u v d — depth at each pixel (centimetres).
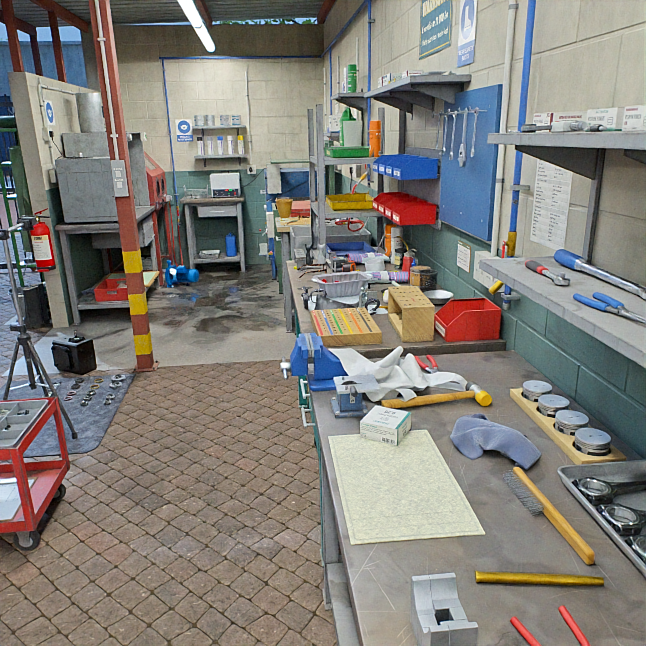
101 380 404.0
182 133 695.7
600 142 98.2
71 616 206.0
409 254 293.0
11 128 524.0
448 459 130.4
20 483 223.9
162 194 677.8
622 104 132.0
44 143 487.2
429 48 272.5
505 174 196.6
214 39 668.5
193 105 687.8
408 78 222.4
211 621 202.3
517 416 149.2
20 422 247.4
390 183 371.2
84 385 396.3
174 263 743.3
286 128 706.6
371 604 91.0
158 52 666.9
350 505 114.8
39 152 475.5
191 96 684.5
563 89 156.8
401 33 324.0
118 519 257.4
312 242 400.9
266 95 692.9
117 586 219.2
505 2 189.8
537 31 169.5
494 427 135.2
